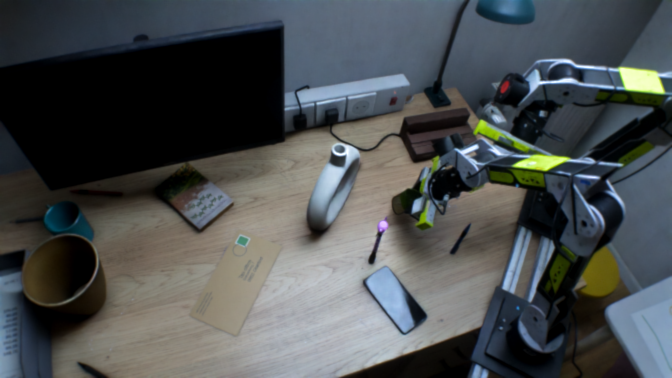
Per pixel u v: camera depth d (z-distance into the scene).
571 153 2.044
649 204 1.677
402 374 1.224
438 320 0.948
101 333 0.866
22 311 0.756
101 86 0.752
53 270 0.849
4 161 1.067
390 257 1.030
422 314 0.944
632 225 1.779
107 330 0.871
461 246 1.063
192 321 0.901
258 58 0.823
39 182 1.067
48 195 1.047
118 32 0.911
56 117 0.768
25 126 0.757
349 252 1.029
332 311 0.942
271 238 1.034
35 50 0.871
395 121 1.295
